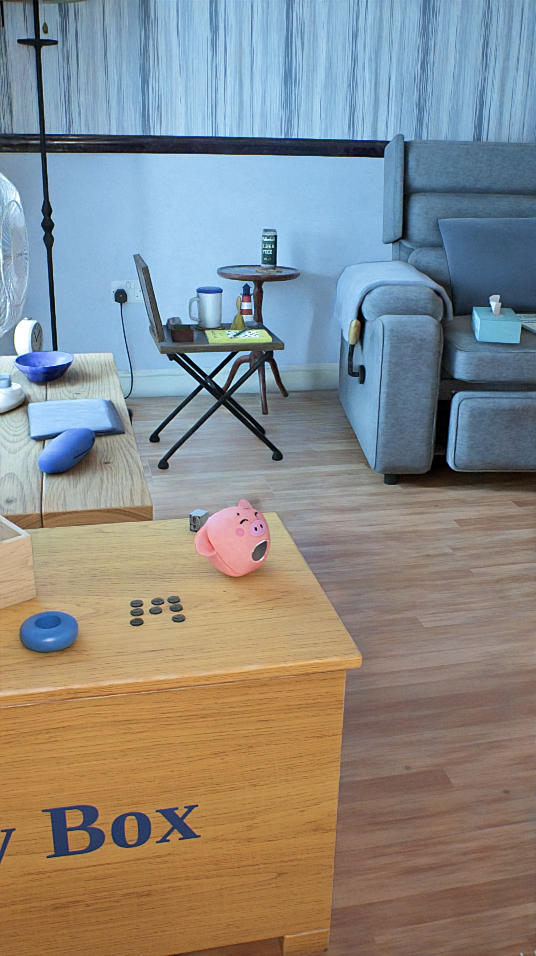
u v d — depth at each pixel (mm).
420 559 2167
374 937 1113
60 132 3124
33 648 908
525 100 3452
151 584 1063
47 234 2876
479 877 1210
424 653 1760
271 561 1129
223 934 1041
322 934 1078
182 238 3349
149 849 971
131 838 960
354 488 2613
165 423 2976
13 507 1269
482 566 2136
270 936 1059
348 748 1475
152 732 918
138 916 1002
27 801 914
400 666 1714
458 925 1131
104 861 963
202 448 2933
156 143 3192
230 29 3128
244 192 3340
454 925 1131
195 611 1003
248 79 3202
